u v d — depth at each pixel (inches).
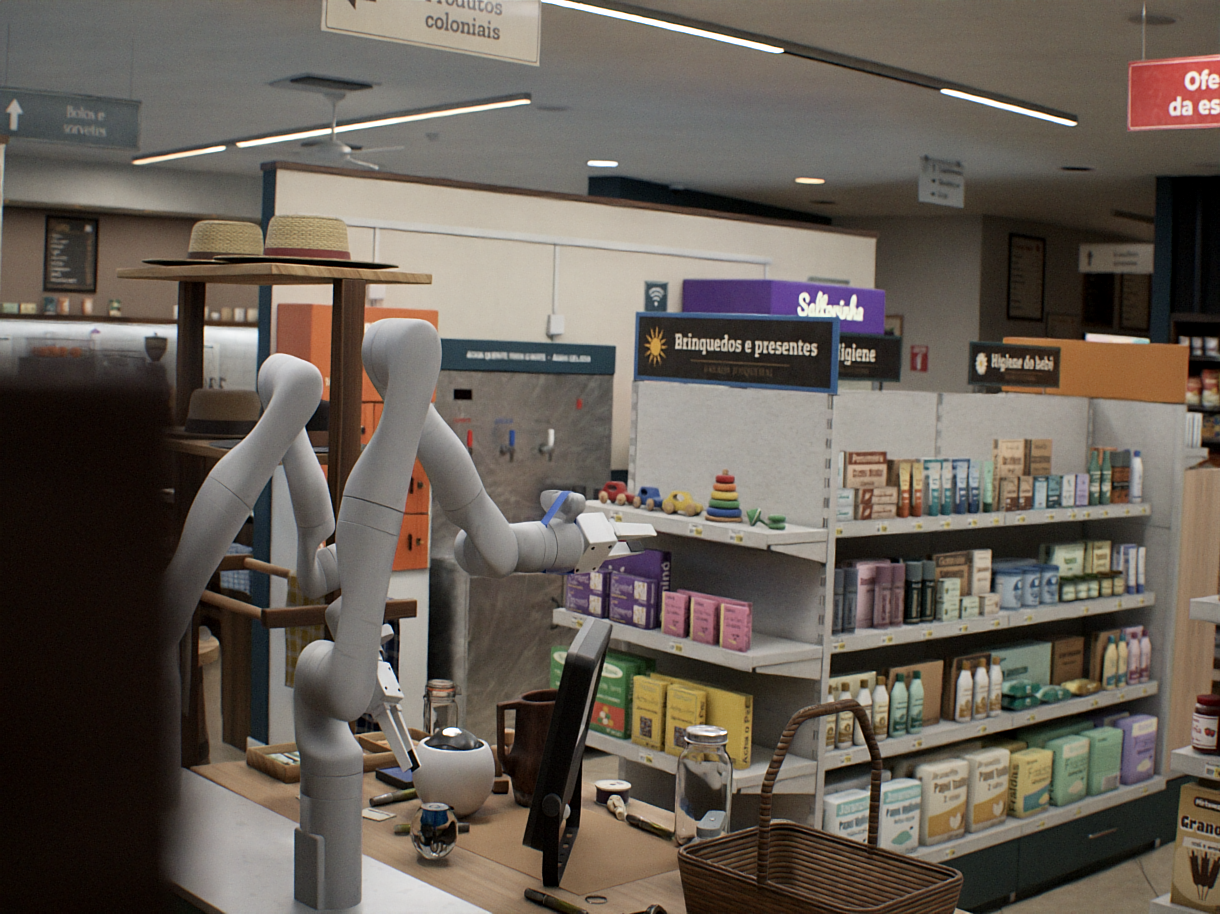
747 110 345.04
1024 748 226.57
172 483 4.90
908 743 203.91
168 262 146.12
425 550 272.82
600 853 108.26
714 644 188.14
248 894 92.37
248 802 111.01
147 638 4.87
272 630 266.26
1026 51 258.59
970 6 228.44
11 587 4.57
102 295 529.02
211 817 106.82
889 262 584.20
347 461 135.40
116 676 4.81
